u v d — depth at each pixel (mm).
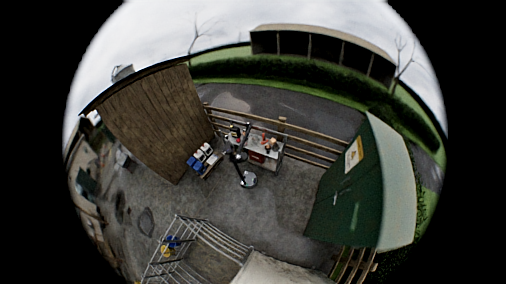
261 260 1178
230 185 2488
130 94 1028
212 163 2738
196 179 2623
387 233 205
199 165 2423
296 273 895
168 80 1615
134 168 2910
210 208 2144
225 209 2129
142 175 2710
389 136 690
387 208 311
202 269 1181
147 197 2213
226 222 1943
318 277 724
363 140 946
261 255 1392
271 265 1059
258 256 1308
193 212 2069
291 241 1588
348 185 999
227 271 1214
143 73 1110
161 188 2439
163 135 1925
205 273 1121
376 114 2170
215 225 1896
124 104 980
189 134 2590
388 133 717
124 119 1055
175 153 2329
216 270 1209
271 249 1528
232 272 1203
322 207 1459
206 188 2460
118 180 2489
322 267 1046
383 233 221
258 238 1702
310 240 1529
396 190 357
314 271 960
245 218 1989
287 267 1079
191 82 2124
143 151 1548
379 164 572
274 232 1755
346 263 684
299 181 2397
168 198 2260
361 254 570
